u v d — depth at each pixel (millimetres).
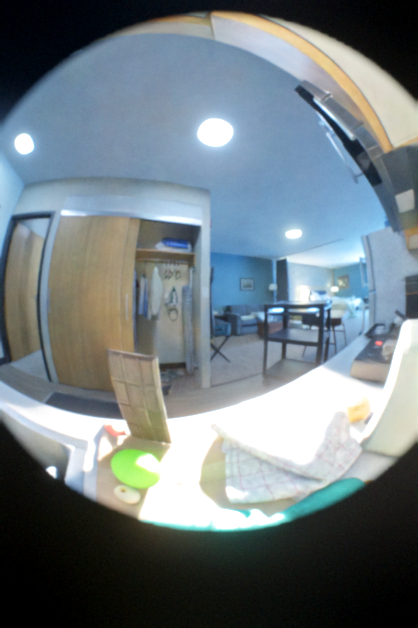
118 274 1412
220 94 657
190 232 2453
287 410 180
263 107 749
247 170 1576
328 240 3672
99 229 1373
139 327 1959
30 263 1317
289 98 605
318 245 4158
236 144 1200
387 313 605
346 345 2230
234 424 170
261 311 5060
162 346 2038
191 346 1703
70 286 1171
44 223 1653
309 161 1278
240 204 2340
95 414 699
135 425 134
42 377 763
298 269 6725
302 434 108
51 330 983
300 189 1815
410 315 372
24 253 1148
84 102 397
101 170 1303
